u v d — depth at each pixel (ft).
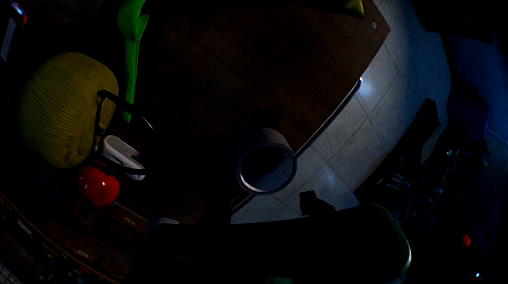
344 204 4.480
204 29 0.700
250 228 0.398
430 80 2.271
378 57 2.601
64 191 4.184
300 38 0.660
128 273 0.328
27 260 2.997
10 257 2.587
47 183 3.947
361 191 3.977
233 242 0.370
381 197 4.109
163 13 0.680
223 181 1.032
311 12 0.595
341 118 3.393
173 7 0.665
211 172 1.013
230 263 0.322
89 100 0.527
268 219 4.936
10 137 3.620
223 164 0.982
